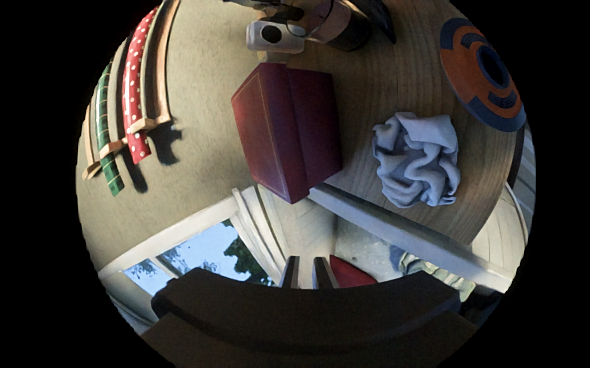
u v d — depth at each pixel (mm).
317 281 60
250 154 255
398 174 174
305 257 699
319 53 185
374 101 167
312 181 222
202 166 327
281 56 223
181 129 255
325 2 75
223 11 143
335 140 236
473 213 96
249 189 442
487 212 73
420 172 135
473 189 93
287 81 145
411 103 129
